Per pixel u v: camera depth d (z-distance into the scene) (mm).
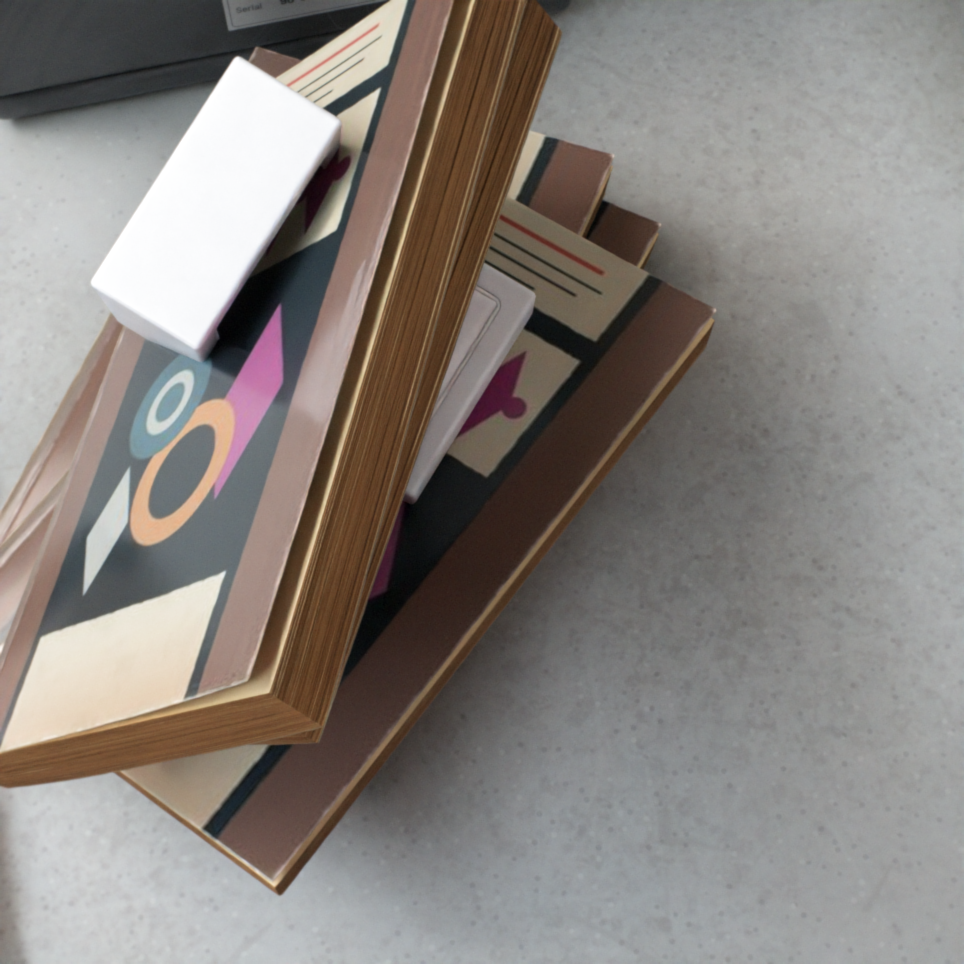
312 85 433
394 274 364
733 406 521
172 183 380
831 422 519
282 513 340
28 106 547
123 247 378
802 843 474
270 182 382
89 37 525
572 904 468
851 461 514
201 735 347
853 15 571
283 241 402
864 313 532
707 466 514
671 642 495
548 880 471
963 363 526
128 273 378
